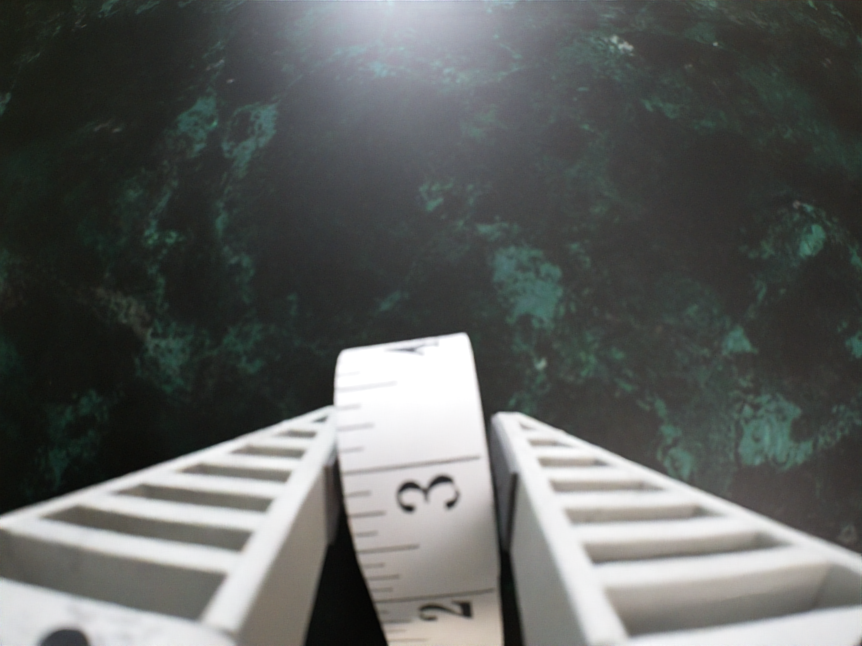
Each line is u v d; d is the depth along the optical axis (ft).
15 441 0.436
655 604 0.168
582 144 0.490
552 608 0.182
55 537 0.170
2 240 0.516
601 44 0.532
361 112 0.521
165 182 0.515
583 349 0.426
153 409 0.437
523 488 0.257
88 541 0.172
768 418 0.394
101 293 0.479
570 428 0.407
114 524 0.200
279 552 0.186
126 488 0.221
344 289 0.459
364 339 0.443
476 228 0.468
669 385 0.411
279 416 0.427
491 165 0.488
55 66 0.609
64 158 0.545
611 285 0.442
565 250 0.455
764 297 0.427
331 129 0.517
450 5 0.567
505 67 0.528
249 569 0.168
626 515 0.229
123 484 0.222
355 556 0.388
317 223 0.482
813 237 0.442
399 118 0.515
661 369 0.415
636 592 0.167
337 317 0.451
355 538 0.279
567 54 0.529
